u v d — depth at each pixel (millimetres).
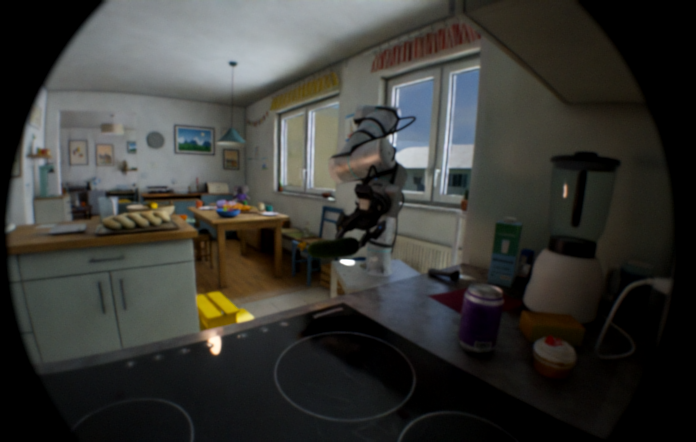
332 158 958
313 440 304
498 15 376
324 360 453
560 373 412
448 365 449
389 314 635
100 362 403
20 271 1028
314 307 653
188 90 4345
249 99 4952
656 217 607
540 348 436
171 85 4049
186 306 1531
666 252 589
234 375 404
